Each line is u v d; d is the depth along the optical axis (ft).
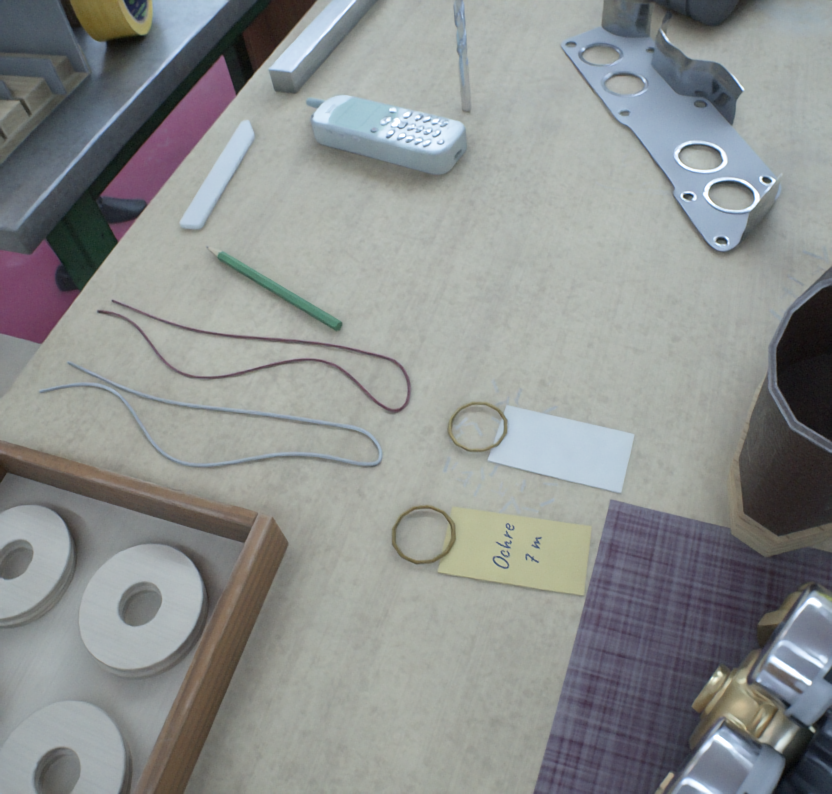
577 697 1.177
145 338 1.724
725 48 2.179
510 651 1.234
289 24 5.947
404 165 1.973
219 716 1.218
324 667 1.251
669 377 1.514
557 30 2.318
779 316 1.573
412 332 1.653
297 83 2.237
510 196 1.876
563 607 1.268
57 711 1.190
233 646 1.236
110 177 2.419
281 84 2.240
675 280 1.661
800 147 1.884
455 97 2.152
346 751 1.167
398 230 1.846
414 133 1.943
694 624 1.222
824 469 1.029
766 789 0.796
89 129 2.108
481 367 1.578
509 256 1.755
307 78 2.280
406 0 2.533
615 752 1.120
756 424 1.175
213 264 1.850
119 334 1.749
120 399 1.634
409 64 2.283
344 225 1.878
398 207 1.895
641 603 1.254
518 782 1.114
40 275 6.133
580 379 1.534
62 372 1.700
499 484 1.417
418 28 2.409
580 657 1.214
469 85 2.041
